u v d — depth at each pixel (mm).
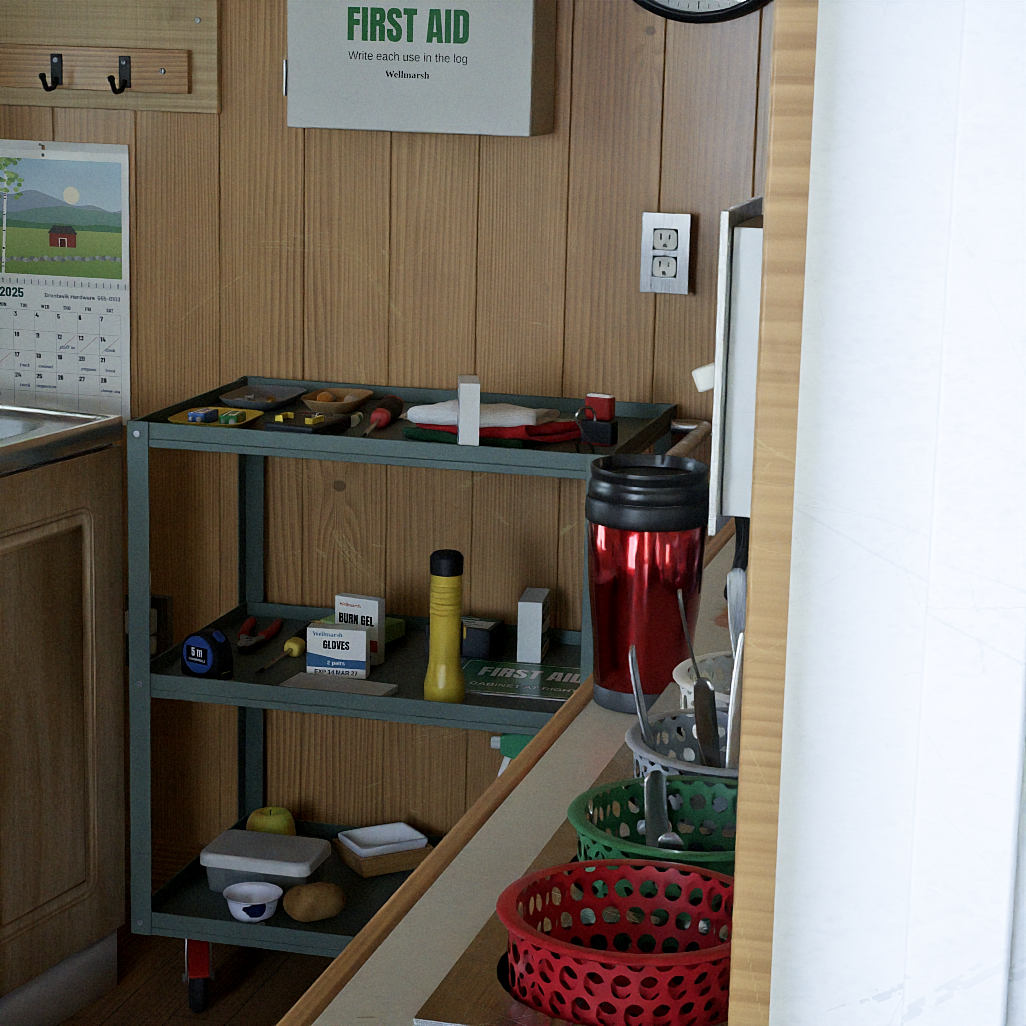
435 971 1291
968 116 689
